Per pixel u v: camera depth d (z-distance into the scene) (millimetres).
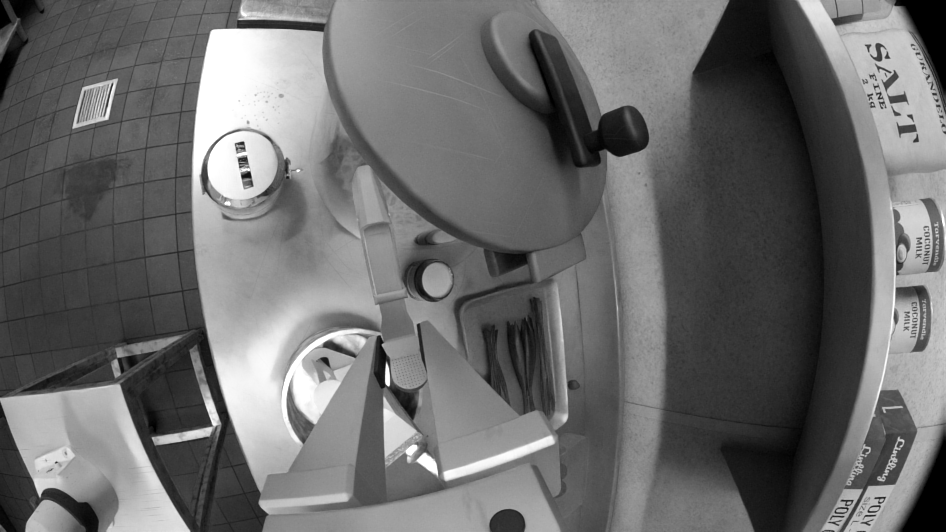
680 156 445
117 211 756
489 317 522
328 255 387
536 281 244
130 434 290
